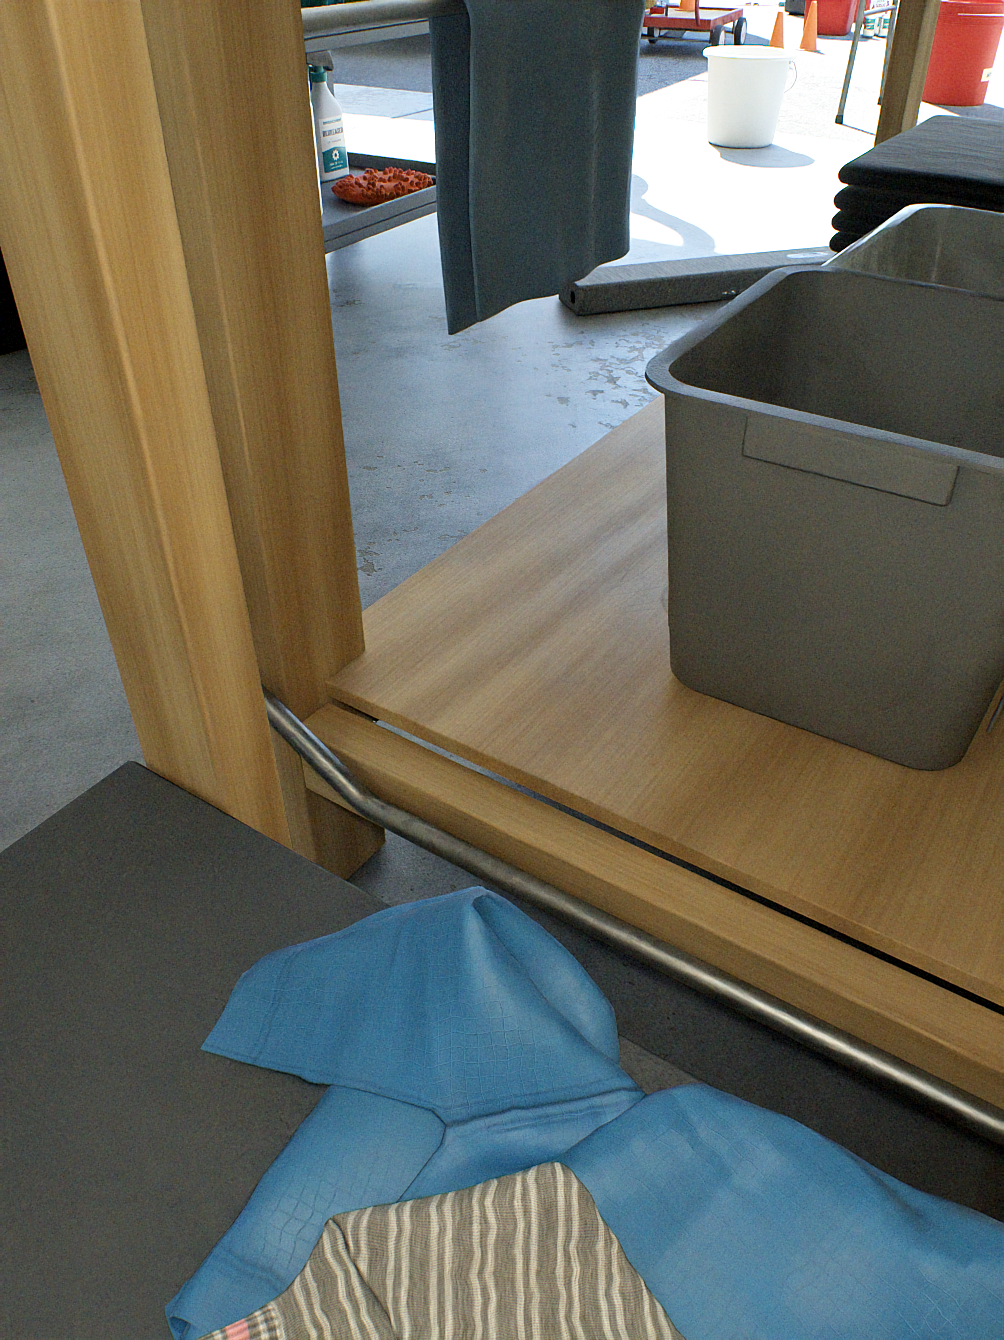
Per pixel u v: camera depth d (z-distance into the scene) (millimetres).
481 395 1756
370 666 795
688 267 2130
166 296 380
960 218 1181
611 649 811
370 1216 326
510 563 912
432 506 1448
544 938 394
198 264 570
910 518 590
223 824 498
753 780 694
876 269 1268
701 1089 360
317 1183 343
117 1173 362
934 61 4093
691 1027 793
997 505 558
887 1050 582
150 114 348
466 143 870
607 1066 364
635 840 948
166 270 376
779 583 666
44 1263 337
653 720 743
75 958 436
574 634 827
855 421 845
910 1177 697
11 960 435
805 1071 762
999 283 1209
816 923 871
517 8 809
